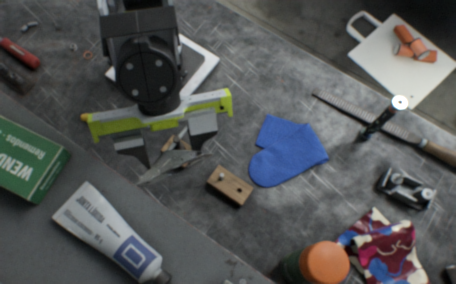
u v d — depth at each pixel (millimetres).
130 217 445
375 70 1901
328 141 821
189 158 511
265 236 756
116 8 400
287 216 769
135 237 412
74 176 460
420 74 1892
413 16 2016
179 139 725
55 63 875
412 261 740
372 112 844
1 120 449
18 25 906
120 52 375
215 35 903
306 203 778
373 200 781
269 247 749
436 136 827
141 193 454
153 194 781
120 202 450
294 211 772
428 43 1956
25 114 485
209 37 901
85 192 441
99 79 863
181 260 430
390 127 819
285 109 844
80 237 422
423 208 761
